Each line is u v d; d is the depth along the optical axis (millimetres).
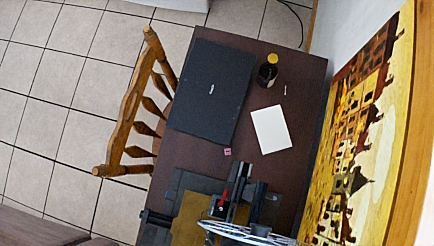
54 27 2080
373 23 924
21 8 2104
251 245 523
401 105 606
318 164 1124
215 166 1224
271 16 2108
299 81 1277
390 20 737
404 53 632
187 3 1930
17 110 1989
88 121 1987
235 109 1233
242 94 1242
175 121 1223
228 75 1252
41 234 1443
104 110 1999
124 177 1941
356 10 1132
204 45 1268
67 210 1902
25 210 1892
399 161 563
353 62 988
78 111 1996
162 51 1230
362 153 757
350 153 840
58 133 1972
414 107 554
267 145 1238
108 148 1100
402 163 561
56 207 1902
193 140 1237
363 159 742
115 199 1920
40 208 1898
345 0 1324
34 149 1954
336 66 1273
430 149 438
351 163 814
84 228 1888
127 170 1224
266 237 556
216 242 1084
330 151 1024
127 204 1917
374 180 652
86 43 2064
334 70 1291
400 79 632
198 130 1219
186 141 1236
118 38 2070
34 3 2110
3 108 1990
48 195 1912
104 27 2082
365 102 815
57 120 1985
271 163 1229
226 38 1298
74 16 2093
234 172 1029
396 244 492
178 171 1169
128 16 2095
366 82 837
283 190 1215
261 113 1255
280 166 1228
